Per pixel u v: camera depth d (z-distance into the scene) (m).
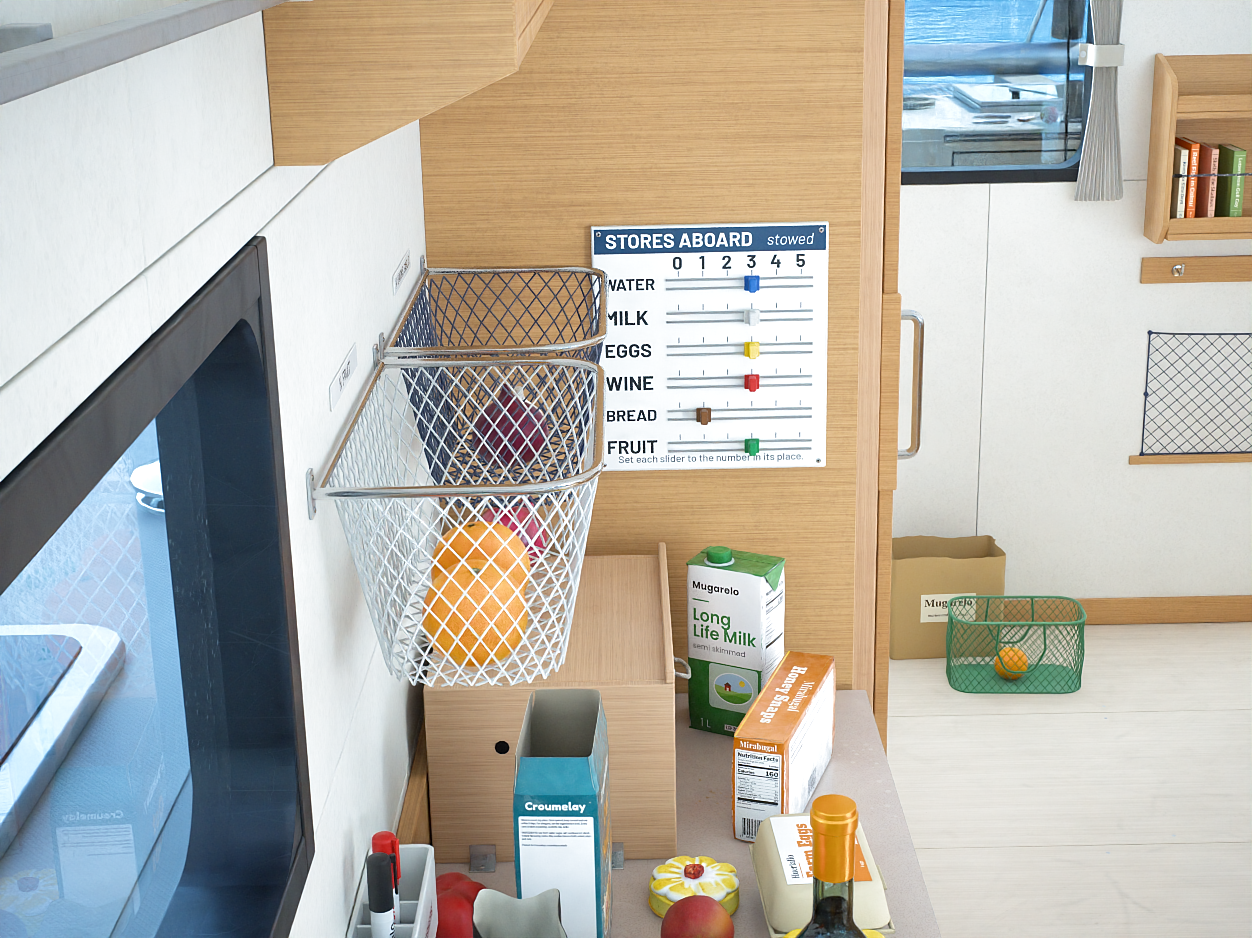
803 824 1.643
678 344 1.960
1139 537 4.472
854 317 1.960
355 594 1.399
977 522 4.460
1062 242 4.254
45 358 0.669
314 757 1.207
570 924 1.491
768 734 1.728
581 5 1.862
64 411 0.689
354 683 1.385
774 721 1.754
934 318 4.307
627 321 1.952
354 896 1.364
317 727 1.221
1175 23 4.106
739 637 1.929
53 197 0.681
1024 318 4.308
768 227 1.922
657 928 1.614
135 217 0.794
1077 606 4.223
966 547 4.437
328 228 1.308
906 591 4.305
